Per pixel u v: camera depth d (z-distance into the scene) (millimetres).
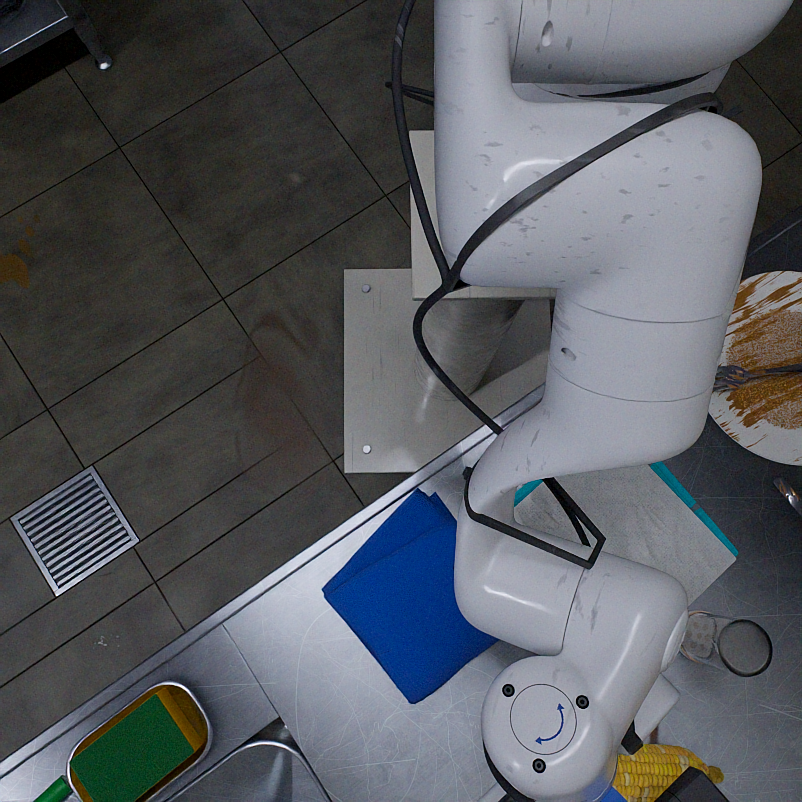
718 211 330
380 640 756
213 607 1629
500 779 464
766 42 1912
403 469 1678
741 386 824
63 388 1717
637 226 331
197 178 1821
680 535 799
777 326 837
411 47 1897
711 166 326
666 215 328
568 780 419
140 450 1692
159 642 1613
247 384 1724
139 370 1727
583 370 379
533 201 327
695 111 342
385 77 1880
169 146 1835
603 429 385
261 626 777
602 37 371
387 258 1788
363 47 1895
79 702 1588
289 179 1824
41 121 1843
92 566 1642
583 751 422
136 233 1791
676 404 375
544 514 801
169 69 1875
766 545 800
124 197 1808
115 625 1619
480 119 332
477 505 452
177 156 1831
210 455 1692
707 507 807
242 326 1753
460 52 345
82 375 1723
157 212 1802
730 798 752
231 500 1673
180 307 1757
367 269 1767
